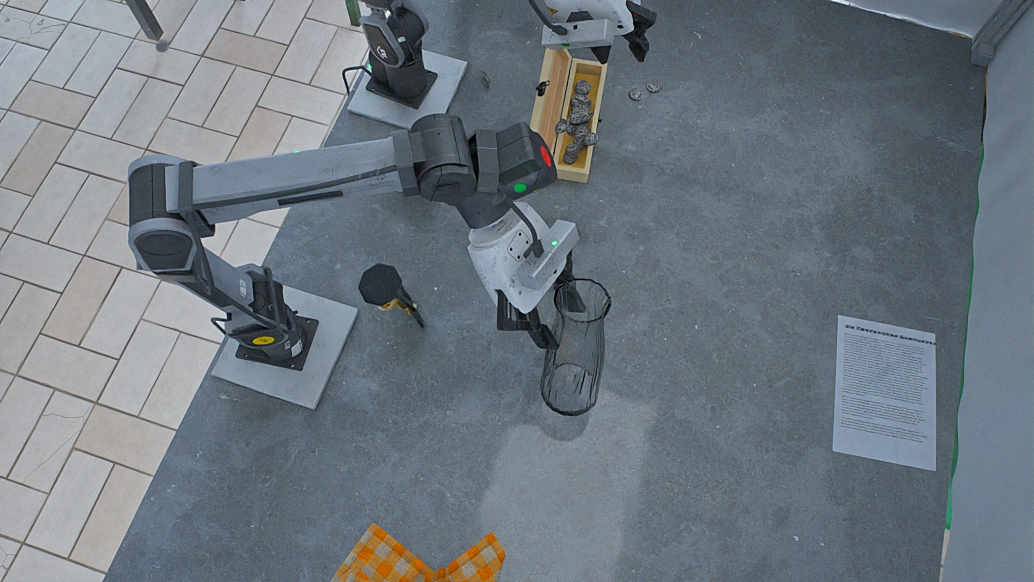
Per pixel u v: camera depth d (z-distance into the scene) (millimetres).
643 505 1038
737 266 1186
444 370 1110
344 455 1058
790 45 1365
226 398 1088
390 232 1200
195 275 803
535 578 998
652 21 952
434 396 1094
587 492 1044
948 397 1107
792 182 1249
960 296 1172
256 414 1079
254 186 718
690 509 1037
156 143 2327
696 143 1277
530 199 1229
